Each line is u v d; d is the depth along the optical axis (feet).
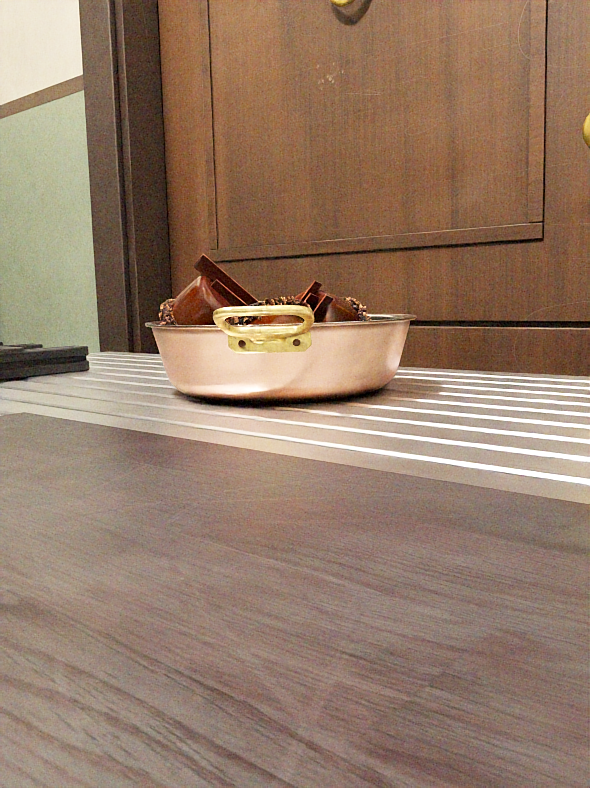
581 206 3.145
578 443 1.346
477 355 3.546
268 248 4.307
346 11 3.779
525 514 0.908
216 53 4.399
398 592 0.684
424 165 3.602
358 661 0.558
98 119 4.658
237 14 4.255
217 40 4.381
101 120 4.640
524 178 3.290
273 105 4.167
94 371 2.924
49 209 5.227
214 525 0.899
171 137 4.743
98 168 4.720
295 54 4.023
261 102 4.221
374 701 0.503
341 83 3.854
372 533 0.853
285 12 4.031
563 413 1.692
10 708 0.506
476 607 0.647
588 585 0.687
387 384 2.268
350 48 3.791
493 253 3.429
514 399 1.920
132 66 4.550
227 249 4.525
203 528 0.888
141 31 4.582
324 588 0.698
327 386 1.880
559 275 3.243
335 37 3.842
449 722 0.476
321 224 4.052
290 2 4.001
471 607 0.647
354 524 0.888
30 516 0.956
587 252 3.153
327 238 4.038
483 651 0.568
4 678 0.546
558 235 3.224
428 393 2.048
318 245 4.067
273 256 4.290
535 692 0.508
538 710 0.486
